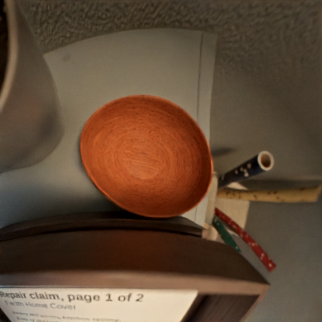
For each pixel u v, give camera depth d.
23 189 0.133
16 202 0.146
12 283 0.053
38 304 0.132
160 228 0.100
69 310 0.130
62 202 0.144
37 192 0.136
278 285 0.143
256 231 0.225
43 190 0.134
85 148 0.068
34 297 0.125
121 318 0.127
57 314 0.138
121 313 0.121
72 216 0.130
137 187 0.108
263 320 0.215
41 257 0.057
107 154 0.087
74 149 0.096
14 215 0.160
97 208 0.144
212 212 0.330
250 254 0.299
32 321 0.159
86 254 0.054
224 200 0.357
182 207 0.087
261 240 0.208
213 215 0.331
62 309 0.130
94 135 0.064
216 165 0.222
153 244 0.058
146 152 0.081
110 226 0.108
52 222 0.118
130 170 0.101
